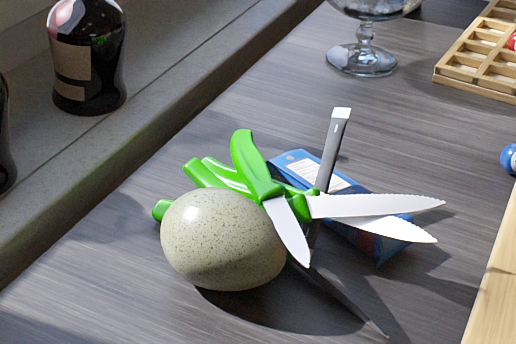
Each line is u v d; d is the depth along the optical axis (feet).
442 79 2.395
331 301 1.573
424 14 2.875
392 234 1.563
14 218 1.741
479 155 2.067
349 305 1.542
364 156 2.036
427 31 2.744
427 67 2.501
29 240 1.754
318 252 1.700
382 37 2.683
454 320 1.543
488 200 1.895
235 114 2.190
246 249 1.473
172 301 1.552
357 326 1.517
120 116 2.139
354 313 1.544
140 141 2.105
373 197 1.607
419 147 2.087
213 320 1.513
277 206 1.596
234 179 1.820
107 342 1.453
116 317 1.508
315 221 1.694
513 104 2.312
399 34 2.711
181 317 1.516
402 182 1.943
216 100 2.253
